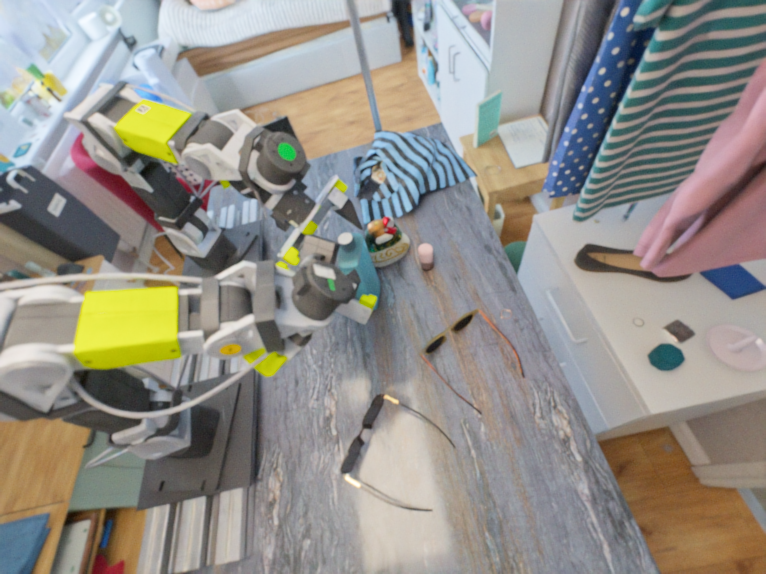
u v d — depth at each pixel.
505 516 0.496
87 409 0.368
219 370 0.676
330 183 0.541
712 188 0.372
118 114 0.461
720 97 0.492
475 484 0.524
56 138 1.858
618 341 0.736
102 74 2.212
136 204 1.764
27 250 1.415
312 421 0.623
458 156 0.900
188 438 0.529
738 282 0.742
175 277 0.342
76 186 1.810
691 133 0.545
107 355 0.300
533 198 1.897
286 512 0.554
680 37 0.405
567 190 0.718
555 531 0.477
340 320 0.723
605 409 0.837
